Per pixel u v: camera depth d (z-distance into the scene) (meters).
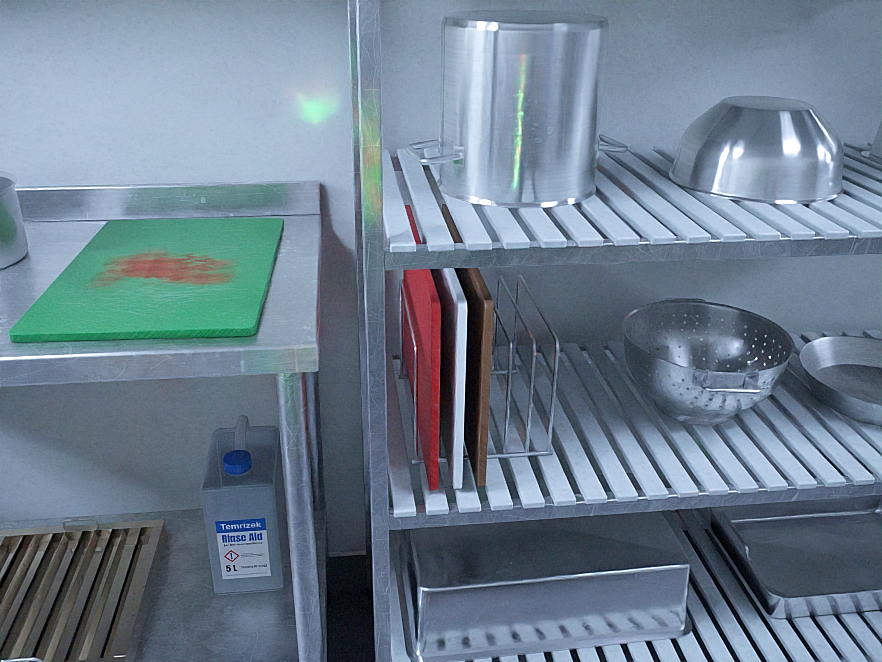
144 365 0.981
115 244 1.279
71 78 1.341
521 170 1.096
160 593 1.476
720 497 1.214
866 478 1.233
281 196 1.447
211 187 1.425
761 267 1.656
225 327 1.010
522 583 1.379
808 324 1.729
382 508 1.142
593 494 1.189
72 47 1.321
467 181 1.133
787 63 1.480
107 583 1.450
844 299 1.713
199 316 1.039
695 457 1.278
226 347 0.988
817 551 1.674
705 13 1.424
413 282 1.297
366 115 0.906
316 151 1.443
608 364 1.558
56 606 1.413
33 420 1.600
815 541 1.702
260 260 1.223
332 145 1.442
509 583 1.376
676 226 1.055
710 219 1.081
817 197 1.162
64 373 0.973
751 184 1.155
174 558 1.560
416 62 1.399
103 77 1.347
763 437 1.333
